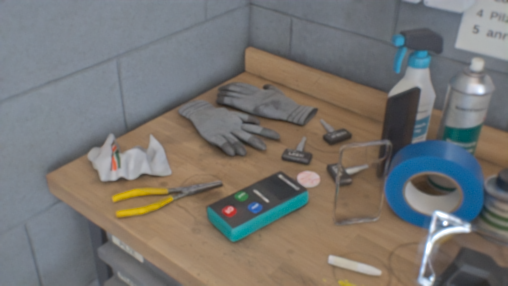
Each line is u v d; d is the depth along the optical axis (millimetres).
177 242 874
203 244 870
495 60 1024
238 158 1065
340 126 1164
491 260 402
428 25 1076
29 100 977
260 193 927
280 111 1179
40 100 994
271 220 901
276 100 1192
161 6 1132
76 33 1001
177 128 1156
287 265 834
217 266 832
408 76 992
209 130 1102
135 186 993
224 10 1285
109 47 1068
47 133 1030
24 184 1033
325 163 1052
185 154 1076
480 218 888
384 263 840
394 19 1116
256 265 834
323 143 1110
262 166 1044
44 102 1002
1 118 950
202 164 1049
